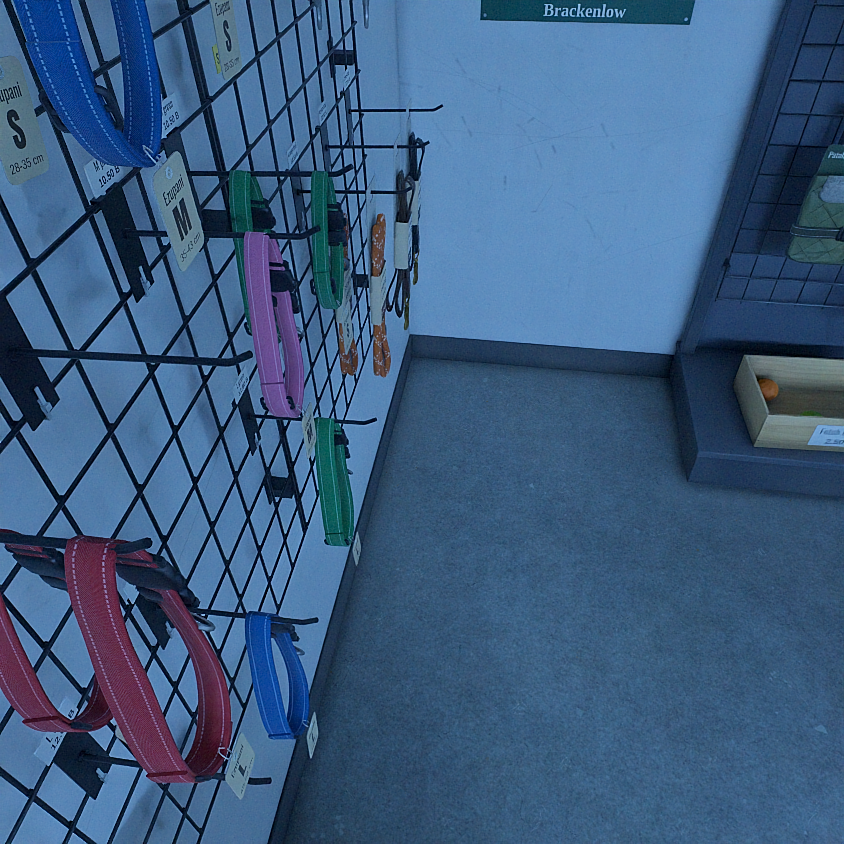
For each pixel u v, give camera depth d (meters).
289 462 1.018
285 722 0.699
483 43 1.698
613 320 2.203
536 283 2.151
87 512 0.608
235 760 0.468
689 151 1.803
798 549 1.810
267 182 0.954
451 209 2.021
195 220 0.351
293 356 0.628
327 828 1.349
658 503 1.930
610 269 2.078
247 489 0.987
